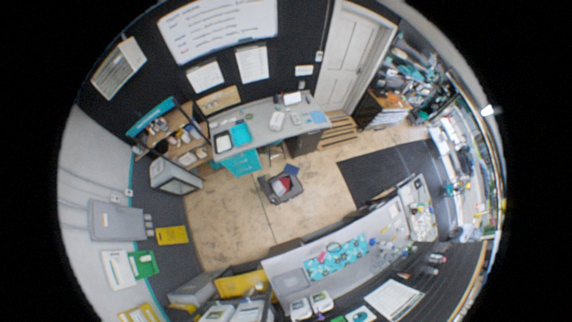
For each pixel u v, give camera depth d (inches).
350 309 27.04
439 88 44.25
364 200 82.38
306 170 87.44
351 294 34.38
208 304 34.69
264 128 54.52
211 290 44.88
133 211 33.12
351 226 44.93
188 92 36.29
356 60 45.36
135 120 30.02
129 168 37.20
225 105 51.34
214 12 10.42
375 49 33.31
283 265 42.00
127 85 14.90
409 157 91.33
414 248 34.04
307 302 35.05
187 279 51.95
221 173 87.21
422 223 44.30
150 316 15.57
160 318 20.12
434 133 92.22
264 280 50.75
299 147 73.08
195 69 28.63
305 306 32.67
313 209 81.51
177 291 36.76
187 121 37.18
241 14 14.55
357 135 90.85
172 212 65.07
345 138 89.86
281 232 78.39
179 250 58.05
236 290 49.14
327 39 29.34
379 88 57.16
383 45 27.36
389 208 46.01
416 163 90.08
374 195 83.12
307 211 81.25
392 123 86.88
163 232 49.65
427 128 103.81
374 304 23.44
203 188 84.79
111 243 18.08
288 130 54.20
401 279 26.16
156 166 53.69
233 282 50.15
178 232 61.39
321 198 83.08
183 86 32.56
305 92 59.43
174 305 28.69
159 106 25.05
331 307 29.56
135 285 20.09
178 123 37.24
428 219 44.31
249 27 20.56
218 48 23.59
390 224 43.82
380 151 91.64
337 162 88.73
